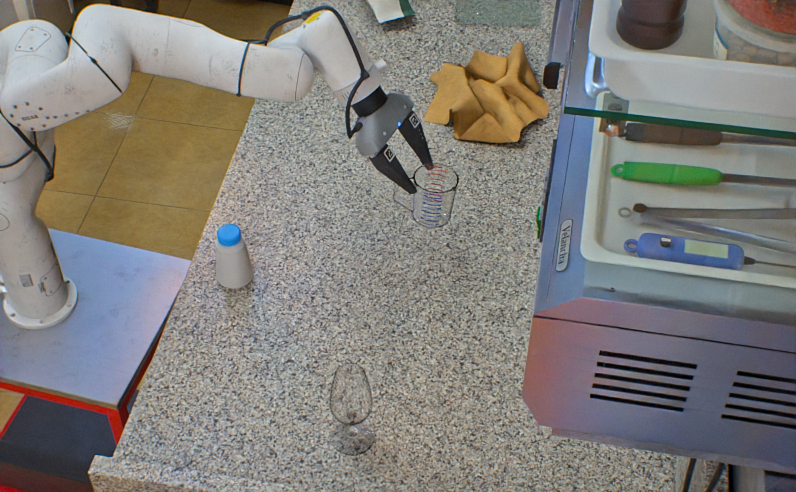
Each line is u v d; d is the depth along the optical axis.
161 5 3.915
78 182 3.372
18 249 1.977
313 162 2.192
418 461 1.769
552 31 1.615
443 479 1.749
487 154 2.208
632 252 1.228
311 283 1.998
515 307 1.965
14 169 1.852
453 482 1.746
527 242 2.062
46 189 3.353
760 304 1.194
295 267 2.021
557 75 1.569
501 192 2.142
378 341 1.917
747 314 1.185
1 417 2.850
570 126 1.406
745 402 1.276
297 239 2.064
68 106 1.665
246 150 2.212
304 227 2.083
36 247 1.996
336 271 2.016
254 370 1.878
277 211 2.108
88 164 3.421
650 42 1.057
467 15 2.485
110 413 2.029
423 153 1.876
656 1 1.031
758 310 1.189
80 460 2.398
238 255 1.943
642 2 1.036
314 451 1.780
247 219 2.095
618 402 1.317
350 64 1.750
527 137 2.239
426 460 1.771
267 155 2.203
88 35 1.641
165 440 1.792
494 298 1.978
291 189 2.145
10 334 2.102
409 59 2.390
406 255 2.041
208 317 1.949
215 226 2.083
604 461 1.772
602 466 1.766
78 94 1.648
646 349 1.241
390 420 1.817
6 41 1.737
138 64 1.696
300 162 2.191
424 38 2.434
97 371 2.049
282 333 1.927
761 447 1.330
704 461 1.541
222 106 3.590
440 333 1.929
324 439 1.794
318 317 1.949
